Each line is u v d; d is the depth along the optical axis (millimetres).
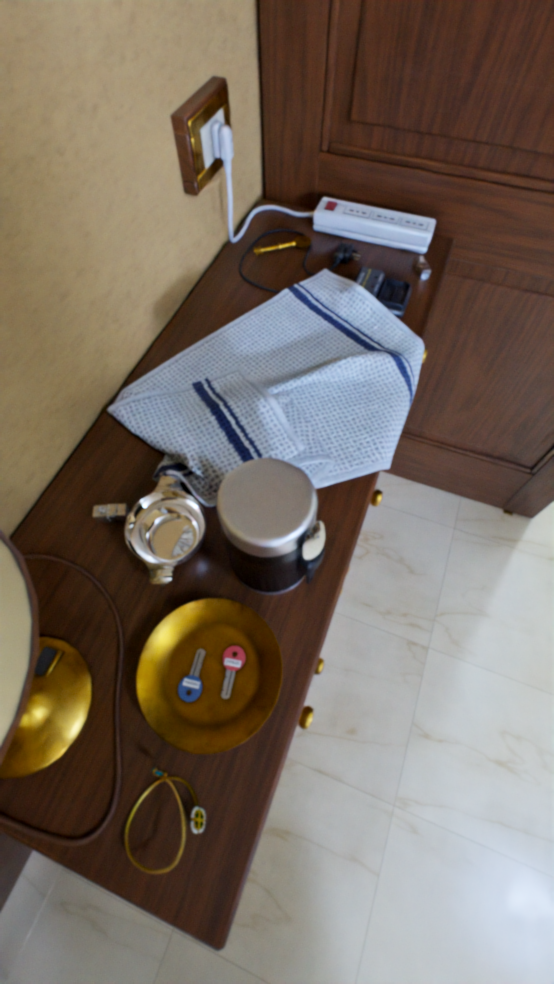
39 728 391
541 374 954
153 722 389
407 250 745
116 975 913
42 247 428
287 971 914
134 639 443
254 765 390
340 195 792
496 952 925
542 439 1109
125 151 489
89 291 505
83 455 550
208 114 569
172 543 492
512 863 995
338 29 619
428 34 586
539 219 712
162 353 634
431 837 1018
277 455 525
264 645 427
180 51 520
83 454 551
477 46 579
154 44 479
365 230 739
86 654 436
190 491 524
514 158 668
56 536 498
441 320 933
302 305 676
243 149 732
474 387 1050
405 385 597
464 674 1186
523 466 1228
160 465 520
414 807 1046
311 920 951
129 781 385
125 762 392
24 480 504
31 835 364
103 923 952
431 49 597
